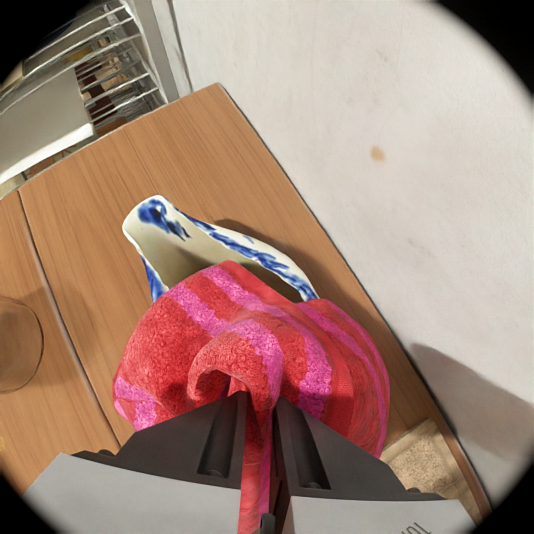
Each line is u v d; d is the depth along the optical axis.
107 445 0.198
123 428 0.202
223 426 0.094
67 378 0.208
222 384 0.131
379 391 0.156
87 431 0.200
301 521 0.051
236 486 0.060
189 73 0.362
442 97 0.092
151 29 0.283
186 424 0.084
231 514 0.051
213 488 0.057
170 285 0.183
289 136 0.215
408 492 0.064
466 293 0.132
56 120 0.423
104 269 0.228
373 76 0.114
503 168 0.085
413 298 0.178
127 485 0.053
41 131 0.419
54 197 0.242
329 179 0.196
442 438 0.200
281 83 0.182
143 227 0.175
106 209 0.240
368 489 0.064
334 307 0.179
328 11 0.112
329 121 0.160
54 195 0.242
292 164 0.237
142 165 0.250
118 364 0.191
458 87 0.084
